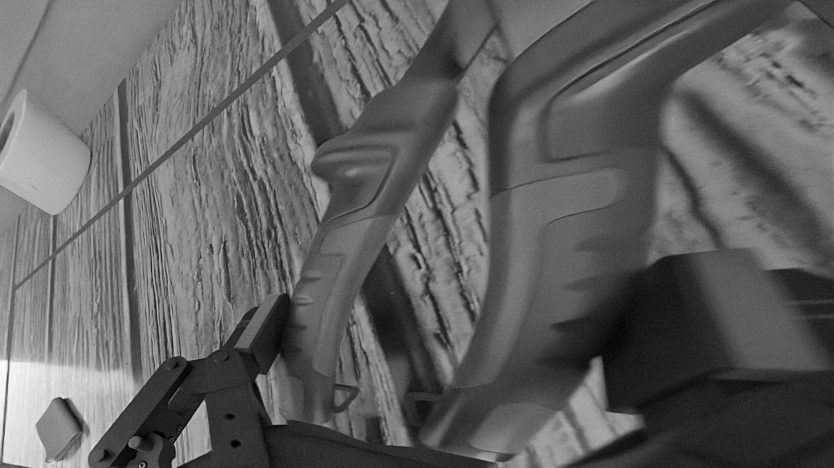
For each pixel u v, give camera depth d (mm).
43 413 392
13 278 588
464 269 127
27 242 563
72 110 478
